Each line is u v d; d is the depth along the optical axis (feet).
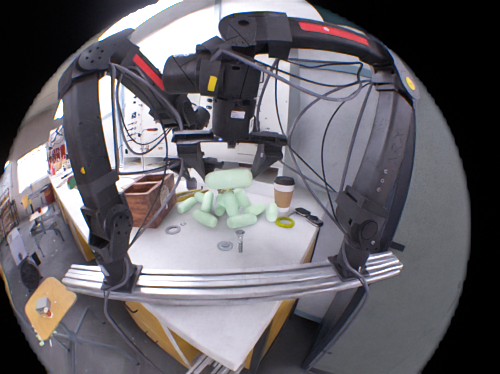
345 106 1.902
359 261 0.908
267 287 0.970
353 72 1.499
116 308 3.997
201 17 1.935
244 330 0.846
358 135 1.998
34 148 8.500
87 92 0.446
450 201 0.700
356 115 1.874
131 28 0.361
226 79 0.552
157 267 1.244
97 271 1.037
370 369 1.864
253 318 0.909
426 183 0.858
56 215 9.211
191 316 0.916
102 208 0.737
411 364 1.257
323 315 3.665
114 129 0.641
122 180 3.383
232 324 0.879
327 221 2.837
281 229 1.675
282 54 0.547
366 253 0.877
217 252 1.401
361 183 0.779
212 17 1.874
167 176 1.896
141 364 2.804
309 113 2.252
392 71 0.381
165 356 3.080
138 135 3.350
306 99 2.164
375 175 0.682
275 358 3.103
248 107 0.663
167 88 0.585
